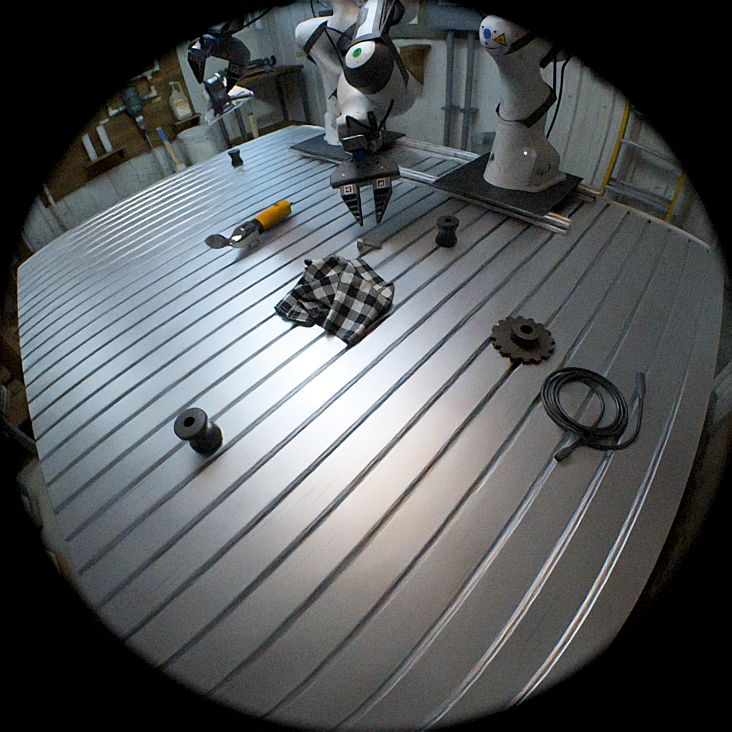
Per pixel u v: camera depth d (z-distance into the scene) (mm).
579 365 470
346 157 969
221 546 359
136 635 296
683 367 462
